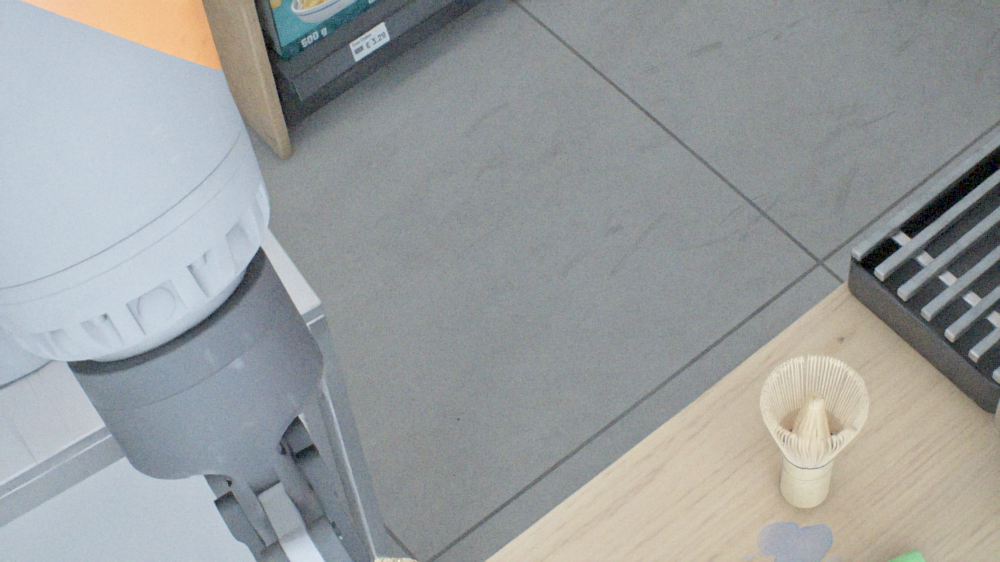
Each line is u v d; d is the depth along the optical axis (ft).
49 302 1.948
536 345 7.582
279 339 2.095
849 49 8.269
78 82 1.832
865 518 3.801
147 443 2.087
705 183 7.940
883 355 4.002
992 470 3.833
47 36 1.795
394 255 7.870
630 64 8.317
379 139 8.203
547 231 7.873
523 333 7.617
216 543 6.293
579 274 7.746
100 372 2.056
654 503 3.861
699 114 8.138
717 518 3.830
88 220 1.899
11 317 1.990
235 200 2.000
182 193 1.939
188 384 2.041
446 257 7.844
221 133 1.987
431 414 7.450
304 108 8.197
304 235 7.962
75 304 1.947
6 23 1.767
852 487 3.842
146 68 1.881
